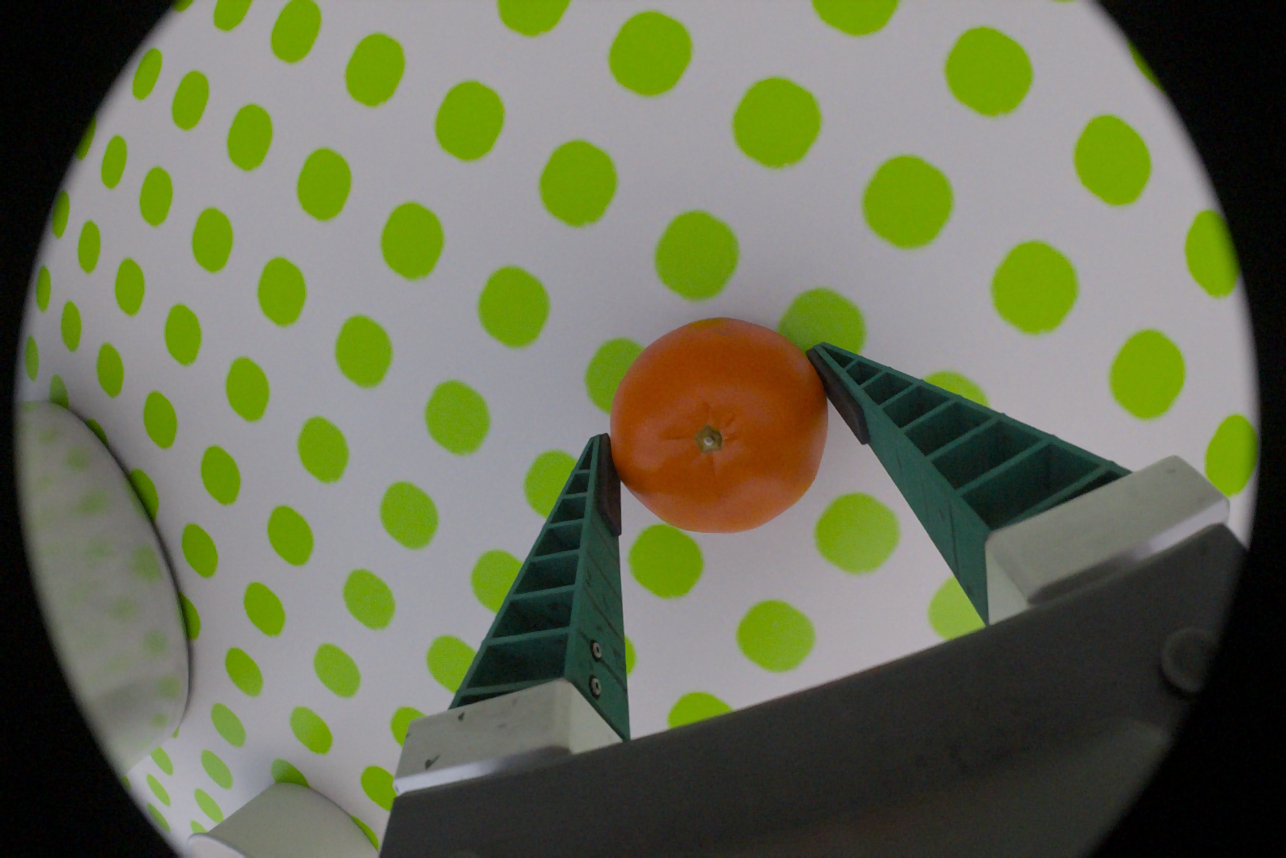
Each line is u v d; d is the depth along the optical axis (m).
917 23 0.123
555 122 0.147
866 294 0.138
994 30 0.119
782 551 0.154
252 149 0.169
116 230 0.190
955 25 0.121
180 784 0.246
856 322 0.139
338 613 0.193
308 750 0.212
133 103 0.179
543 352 0.159
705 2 0.133
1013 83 0.121
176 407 0.196
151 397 0.198
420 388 0.170
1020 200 0.125
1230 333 0.117
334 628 0.195
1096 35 0.113
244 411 0.188
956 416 0.094
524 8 0.143
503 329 0.160
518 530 0.171
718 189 0.141
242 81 0.166
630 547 0.163
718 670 0.164
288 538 0.193
